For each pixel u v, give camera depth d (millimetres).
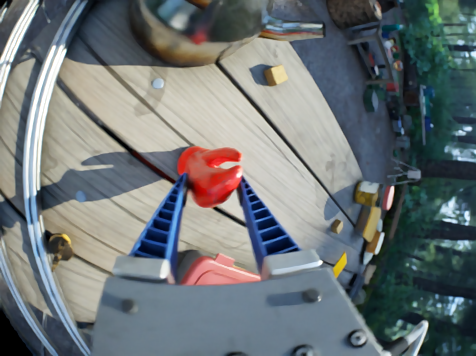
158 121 201
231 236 287
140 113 185
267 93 311
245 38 179
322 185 459
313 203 430
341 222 505
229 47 179
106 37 135
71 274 113
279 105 331
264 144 317
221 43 165
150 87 188
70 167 129
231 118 271
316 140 415
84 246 136
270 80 300
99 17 118
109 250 160
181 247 230
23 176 70
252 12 150
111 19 131
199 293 56
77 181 136
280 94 331
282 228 113
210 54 184
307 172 403
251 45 278
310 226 433
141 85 180
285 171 356
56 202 113
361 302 2932
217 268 212
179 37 140
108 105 156
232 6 131
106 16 125
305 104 380
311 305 57
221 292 59
